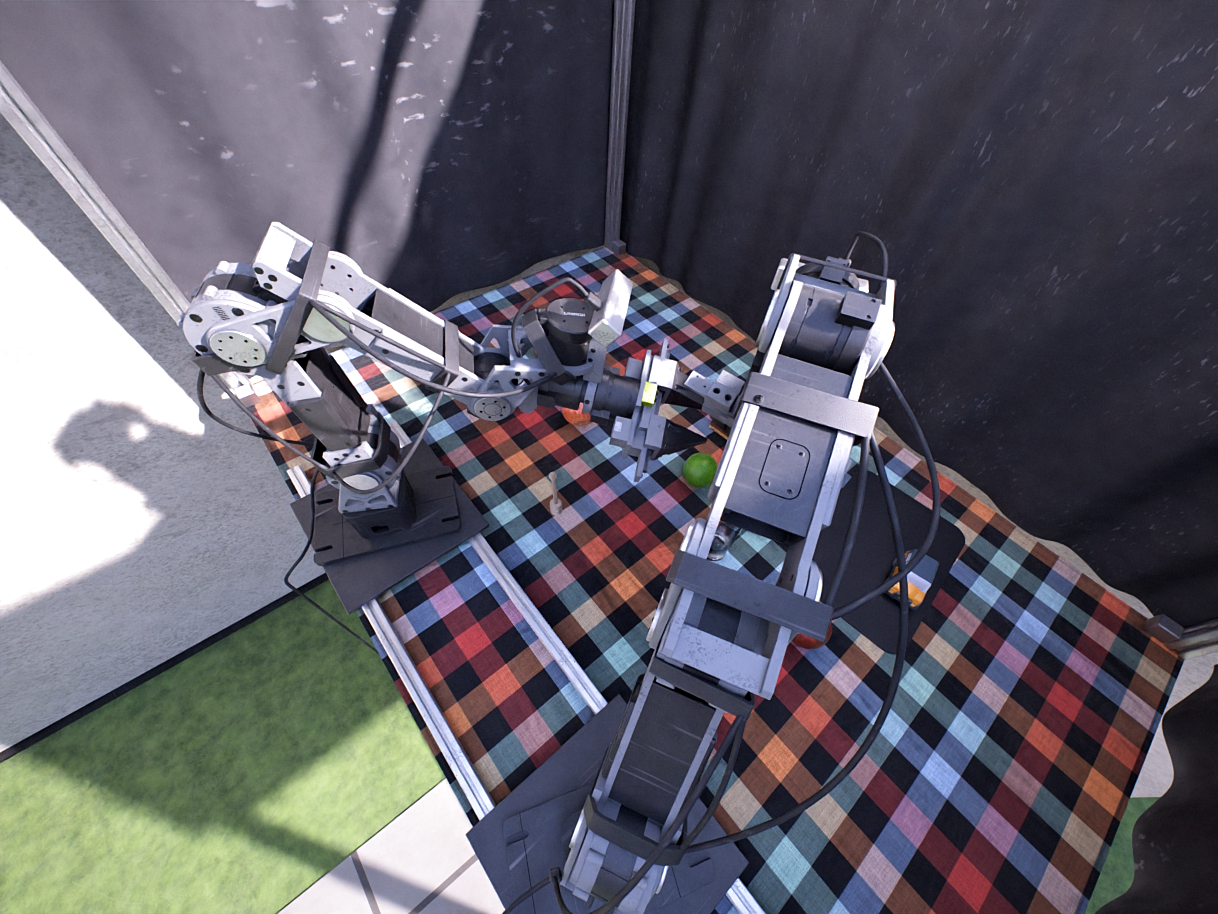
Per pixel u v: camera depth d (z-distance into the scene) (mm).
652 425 572
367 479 613
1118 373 661
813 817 582
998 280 714
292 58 693
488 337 558
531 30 878
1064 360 694
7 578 988
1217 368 582
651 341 1086
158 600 1257
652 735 377
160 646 1365
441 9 761
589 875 383
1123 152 560
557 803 545
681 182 1047
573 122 1040
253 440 1127
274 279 395
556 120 1016
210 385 987
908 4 631
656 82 974
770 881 545
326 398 509
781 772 608
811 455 296
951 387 835
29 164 654
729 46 836
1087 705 680
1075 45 549
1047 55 564
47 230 705
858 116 736
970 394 809
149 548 1143
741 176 934
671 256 1189
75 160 591
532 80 937
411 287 1033
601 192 1193
